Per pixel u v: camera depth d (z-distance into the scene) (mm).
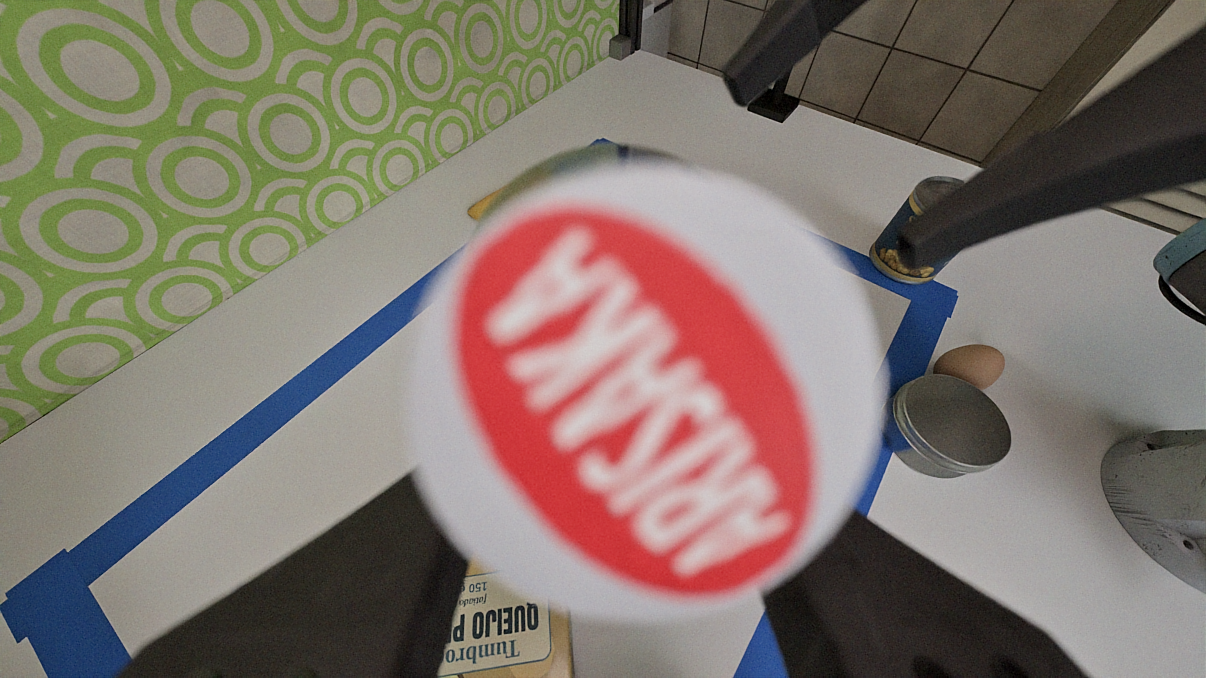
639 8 690
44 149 297
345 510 331
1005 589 306
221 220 402
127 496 335
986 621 61
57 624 289
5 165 288
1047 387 395
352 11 401
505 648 267
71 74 290
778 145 596
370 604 59
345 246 483
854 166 572
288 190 435
